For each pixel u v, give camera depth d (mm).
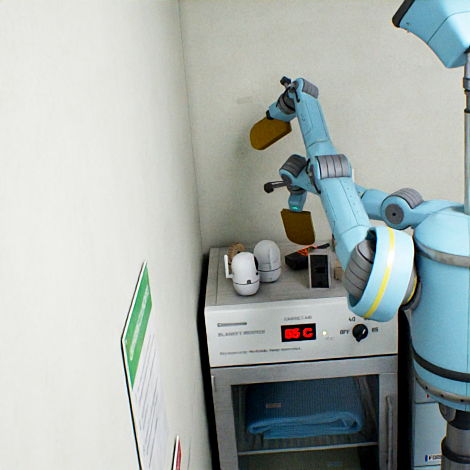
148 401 1320
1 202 656
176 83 2330
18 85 725
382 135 2742
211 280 2585
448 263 1684
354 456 2873
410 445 2553
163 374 1588
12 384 648
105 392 1017
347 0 2588
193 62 2666
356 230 1865
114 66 1264
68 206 892
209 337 2394
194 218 2638
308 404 2697
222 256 2772
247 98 2705
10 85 700
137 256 1368
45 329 761
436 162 2772
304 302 2371
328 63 2660
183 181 2335
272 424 2650
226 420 2497
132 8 1511
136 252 1360
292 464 2802
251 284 2427
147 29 1724
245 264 2406
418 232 1795
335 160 2094
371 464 2889
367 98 2699
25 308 702
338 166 2087
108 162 1157
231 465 2556
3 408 620
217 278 2598
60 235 847
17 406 656
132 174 1376
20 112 727
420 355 1831
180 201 2201
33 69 780
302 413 2647
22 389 673
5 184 670
